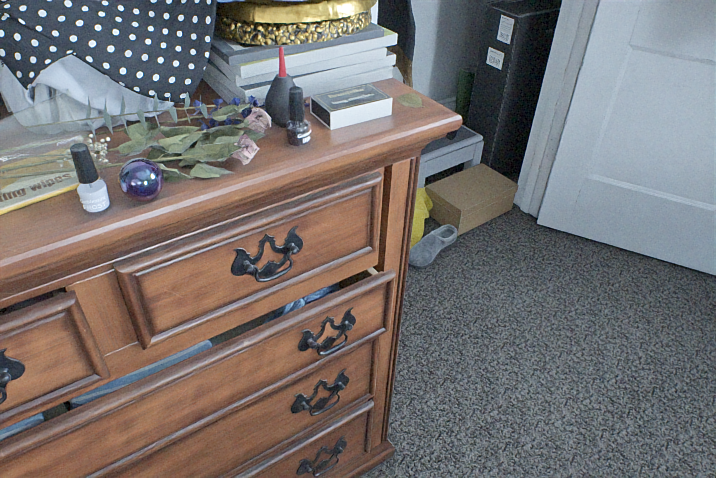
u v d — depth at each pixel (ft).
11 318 1.676
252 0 2.272
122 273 1.884
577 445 4.290
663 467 4.149
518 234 6.430
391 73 2.657
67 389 1.945
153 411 2.251
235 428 2.802
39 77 1.908
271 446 3.106
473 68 7.815
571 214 6.267
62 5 1.923
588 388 4.727
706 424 4.458
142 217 1.763
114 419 2.144
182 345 2.305
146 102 2.188
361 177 2.376
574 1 5.234
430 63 7.519
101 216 1.725
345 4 2.337
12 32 1.854
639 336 5.219
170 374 2.195
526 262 6.036
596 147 5.711
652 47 4.929
